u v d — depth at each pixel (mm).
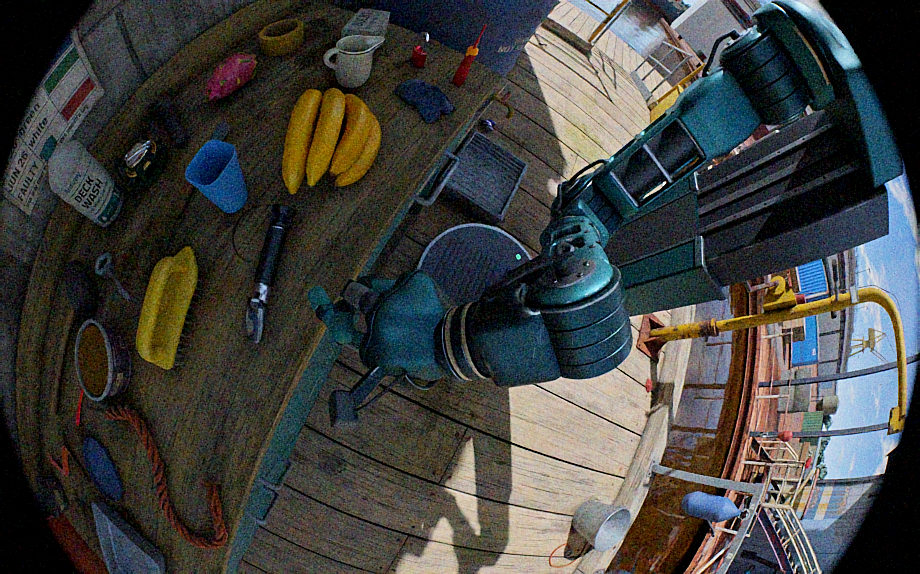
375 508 1030
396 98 440
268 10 338
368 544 973
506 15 513
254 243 330
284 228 326
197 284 293
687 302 415
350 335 232
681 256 374
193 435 252
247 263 323
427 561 1028
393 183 408
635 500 1291
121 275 238
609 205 338
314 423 1037
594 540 1040
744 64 114
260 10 319
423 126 444
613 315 150
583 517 1224
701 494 875
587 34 3442
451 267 1072
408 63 467
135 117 222
